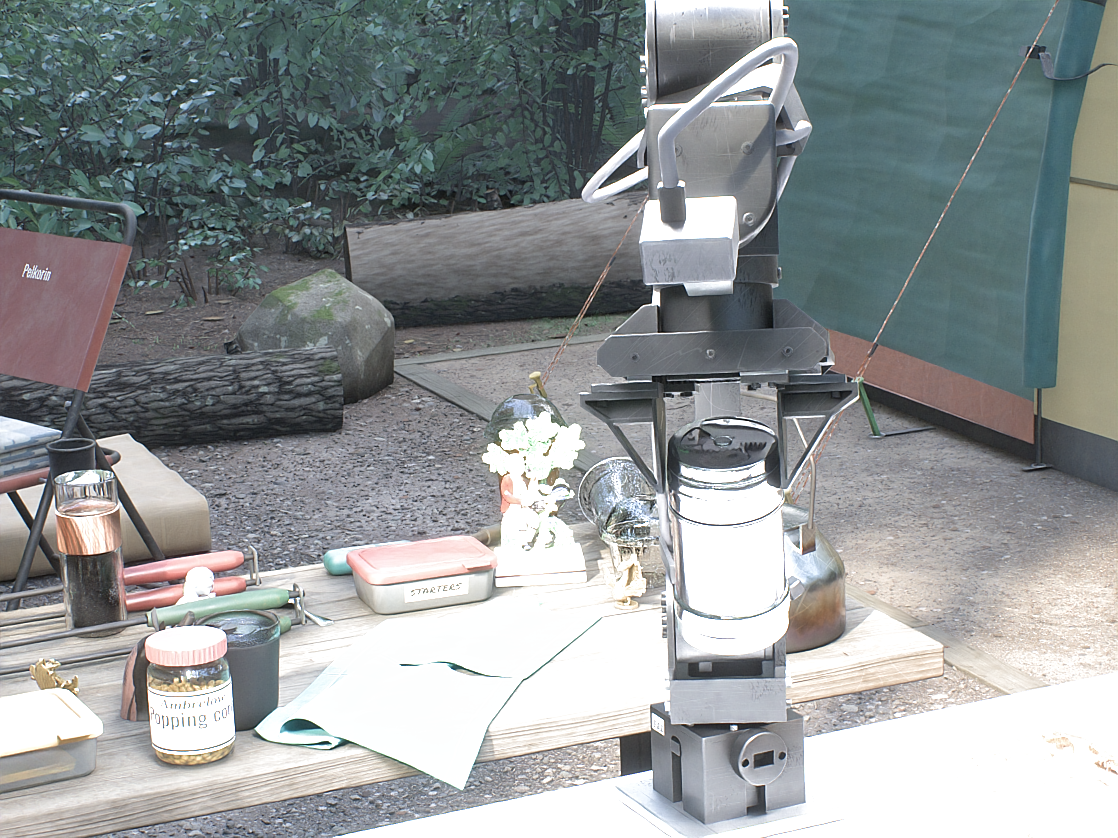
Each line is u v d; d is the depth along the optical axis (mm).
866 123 7147
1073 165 6285
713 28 1312
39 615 3012
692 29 1312
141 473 6232
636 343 1295
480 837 1916
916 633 2863
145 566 3048
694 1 1318
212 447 7026
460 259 8488
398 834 1936
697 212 1210
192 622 2694
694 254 1192
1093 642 5133
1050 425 6433
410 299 8494
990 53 6609
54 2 14522
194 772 2540
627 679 2754
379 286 8461
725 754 1890
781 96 1279
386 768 2593
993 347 6554
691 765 1902
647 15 1314
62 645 2957
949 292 6761
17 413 6929
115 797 2489
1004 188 6482
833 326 7324
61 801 2479
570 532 3119
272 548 6051
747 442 1328
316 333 7459
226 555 3081
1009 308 6461
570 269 8535
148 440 7043
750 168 1248
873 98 7117
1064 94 6143
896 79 7013
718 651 1359
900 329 7008
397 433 7120
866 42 7152
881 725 2119
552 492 3105
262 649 2622
